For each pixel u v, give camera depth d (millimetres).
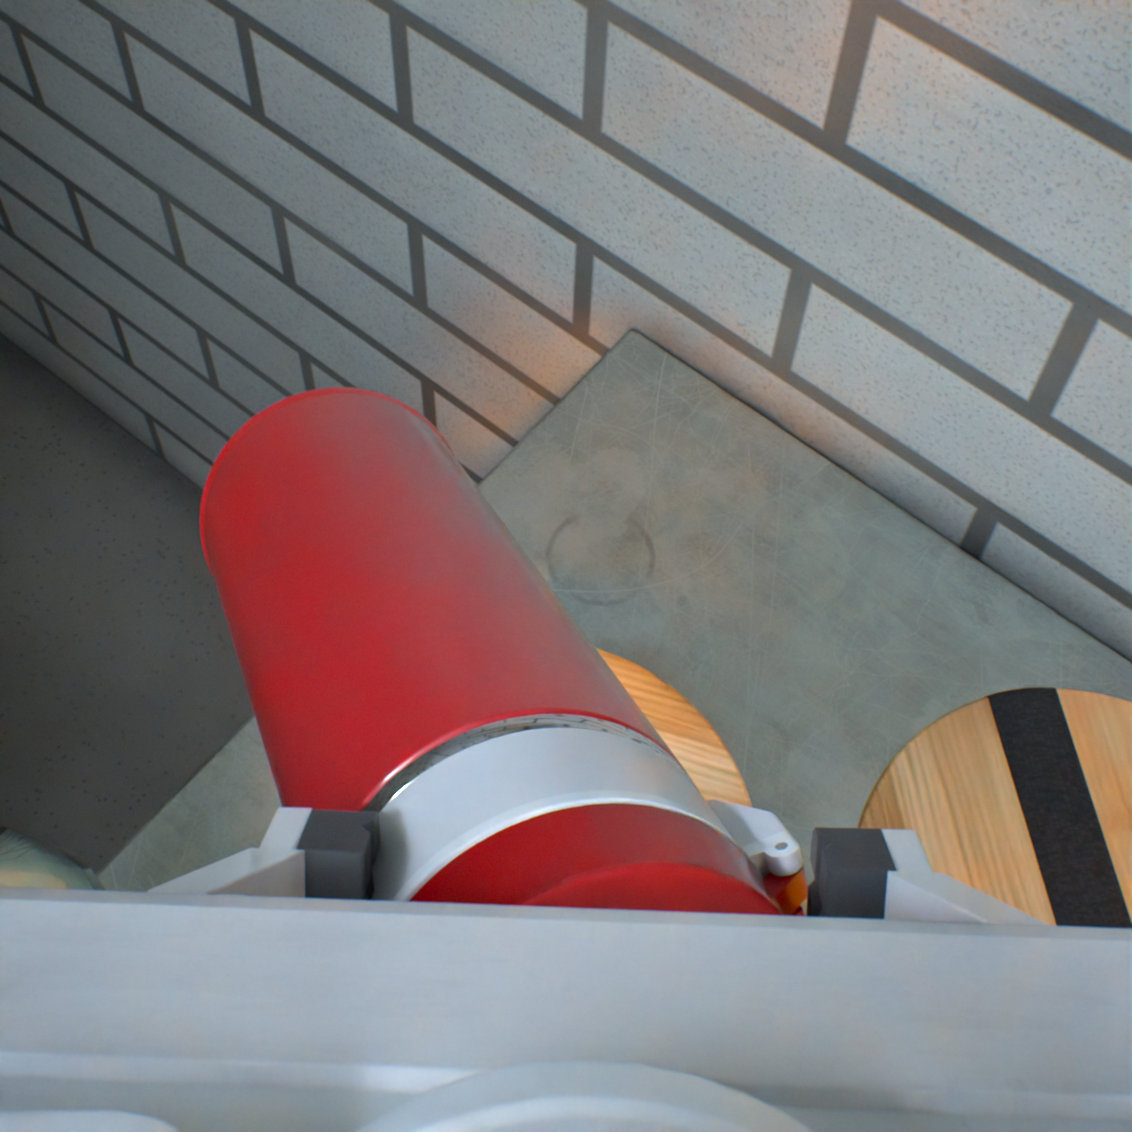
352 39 919
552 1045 174
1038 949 195
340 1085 170
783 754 802
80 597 1635
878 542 856
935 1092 168
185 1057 170
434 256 1030
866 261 765
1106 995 186
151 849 774
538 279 967
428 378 1158
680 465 875
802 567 849
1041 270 695
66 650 1609
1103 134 624
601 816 241
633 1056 172
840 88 698
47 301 1594
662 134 798
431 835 248
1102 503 775
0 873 535
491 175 923
